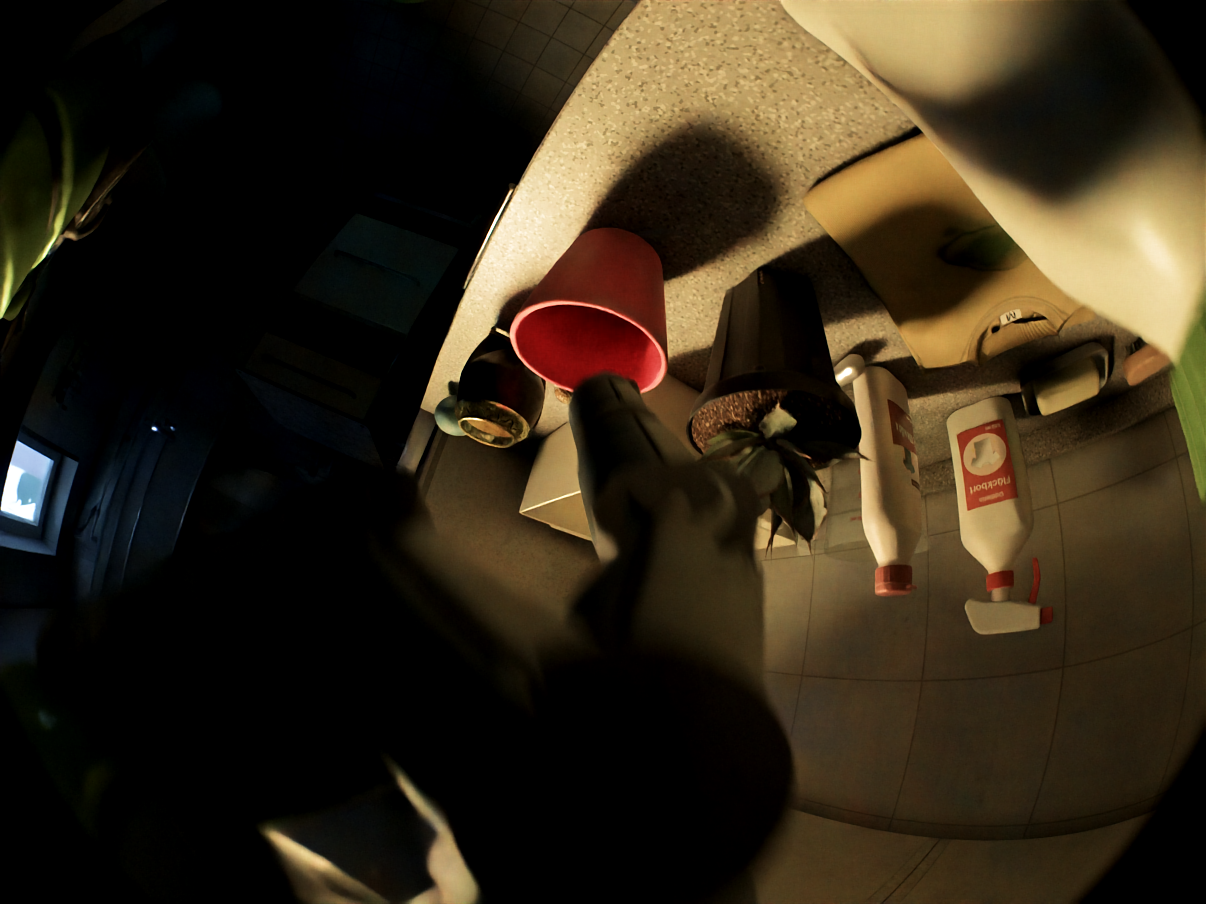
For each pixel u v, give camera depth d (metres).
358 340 1.081
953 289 0.225
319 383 0.897
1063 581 0.250
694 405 0.265
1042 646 0.241
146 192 0.656
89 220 0.081
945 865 0.138
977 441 0.326
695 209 0.261
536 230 0.305
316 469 1.516
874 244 0.222
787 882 0.201
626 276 0.252
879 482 0.295
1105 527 0.218
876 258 0.230
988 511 0.290
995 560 0.269
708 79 0.176
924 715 0.332
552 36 0.734
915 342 0.288
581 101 0.203
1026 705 0.220
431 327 1.267
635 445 0.061
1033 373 0.262
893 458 0.300
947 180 0.165
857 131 0.175
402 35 0.711
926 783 0.270
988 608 0.257
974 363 0.278
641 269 0.265
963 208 0.174
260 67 0.691
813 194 0.211
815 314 0.264
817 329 0.256
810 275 0.284
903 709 0.361
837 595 0.541
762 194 0.236
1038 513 0.314
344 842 0.835
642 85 0.188
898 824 0.259
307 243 1.025
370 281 1.047
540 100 0.914
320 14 0.582
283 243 1.538
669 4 0.139
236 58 0.617
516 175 1.160
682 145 0.219
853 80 0.148
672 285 0.330
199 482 1.512
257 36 0.571
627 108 0.203
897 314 0.269
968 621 0.347
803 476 0.252
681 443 0.067
